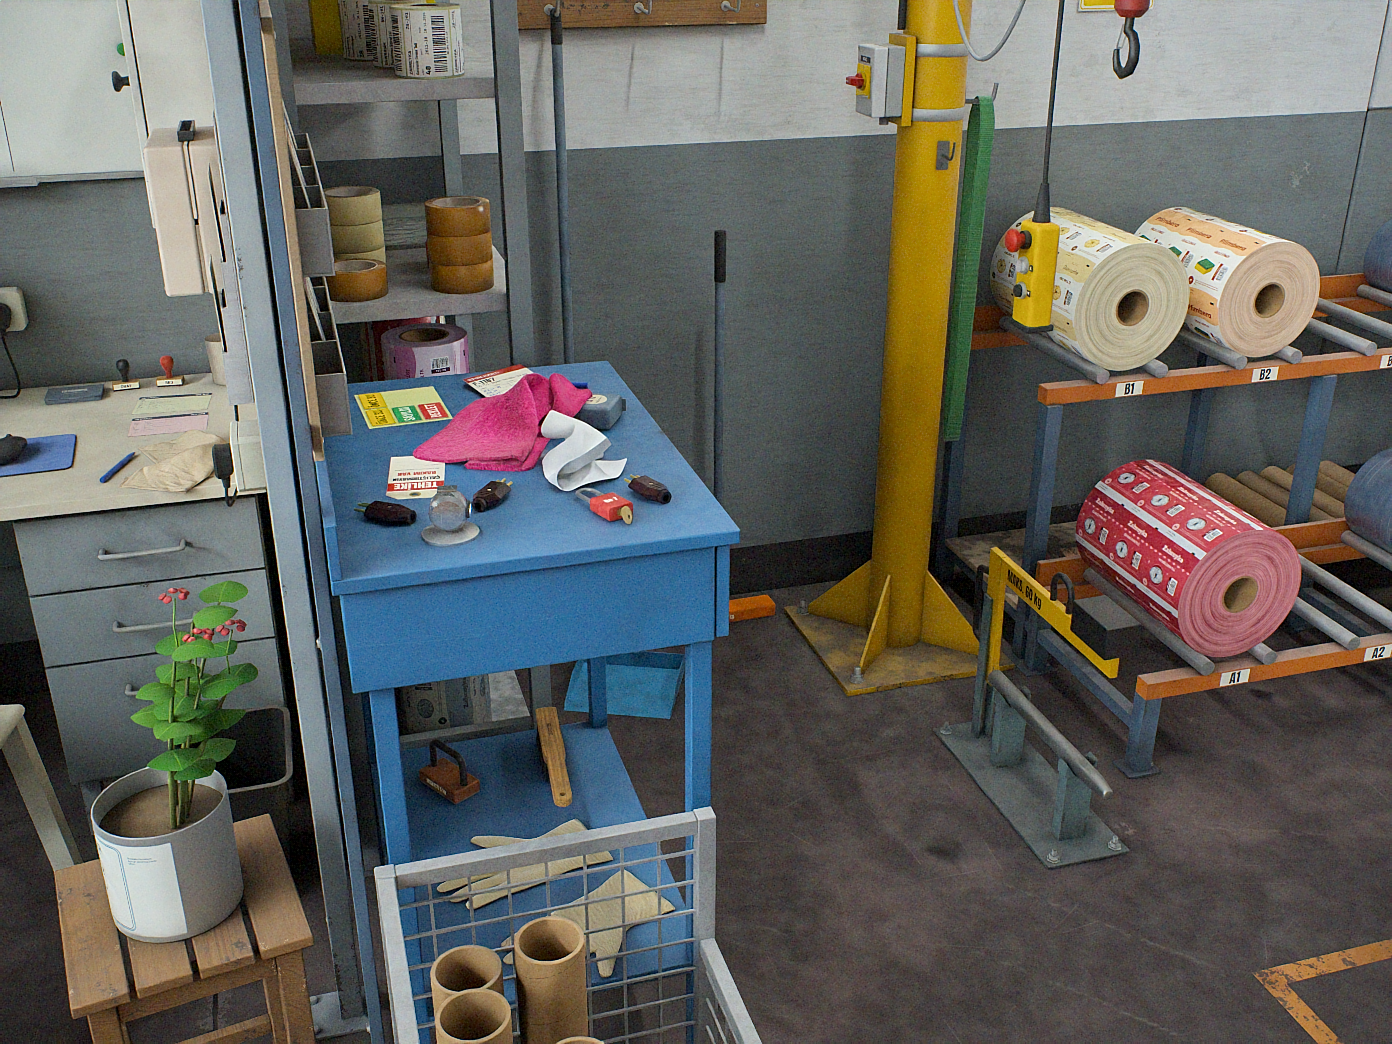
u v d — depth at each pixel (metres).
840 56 3.207
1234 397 3.938
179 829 1.807
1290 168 3.687
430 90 2.160
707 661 1.803
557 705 3.202
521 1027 1.751
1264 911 2.554
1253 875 2.648
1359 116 3.686
